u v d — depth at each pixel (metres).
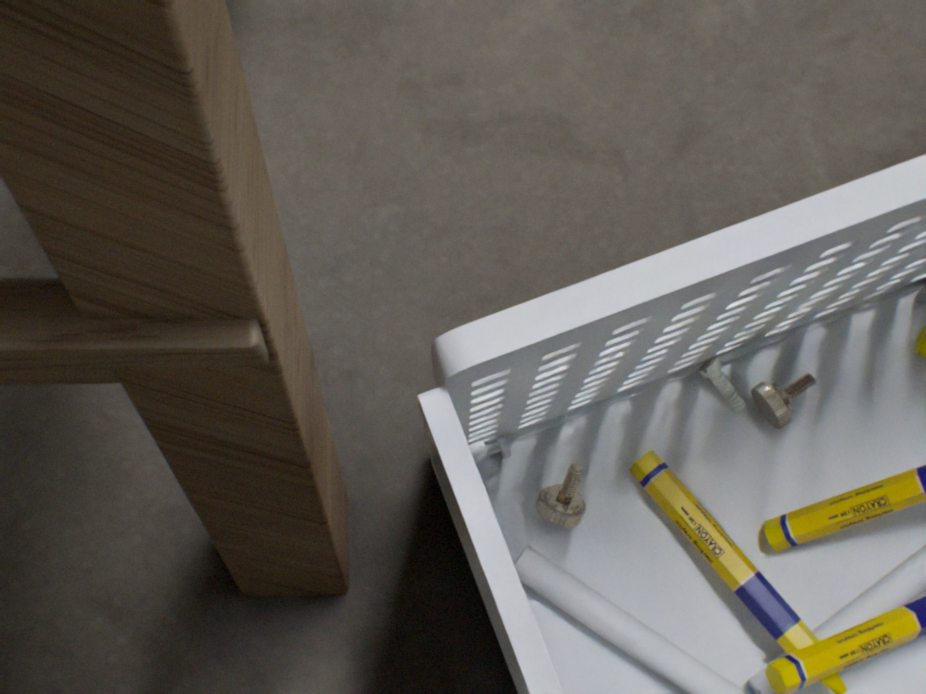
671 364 0.591
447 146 0.656
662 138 0.657
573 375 0.503
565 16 0.665
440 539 0.629
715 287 0.422
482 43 0.663
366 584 0.626
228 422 0.431
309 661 0.621
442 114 0.658
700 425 0.629
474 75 0.661
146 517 0.630
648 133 0.657
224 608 0.624
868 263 0.504
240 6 0.665
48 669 0.620
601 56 0.663
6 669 0.620
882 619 0.592
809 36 0.664
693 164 0.655
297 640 0.623
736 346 0.622
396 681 0.620
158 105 0.275
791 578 0.620
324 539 0.547
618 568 0.620
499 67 0.662
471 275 0.647
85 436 0.635
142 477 0.633
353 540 0.629
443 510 0.631
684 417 0.630
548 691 0.396
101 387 0.639
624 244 0.649
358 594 0.626
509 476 0.626
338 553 0.574
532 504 0.624
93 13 0.249
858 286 0.566
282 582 0.605
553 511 0.605
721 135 0.657
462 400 0.458
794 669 0.572
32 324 0.363
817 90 0.661
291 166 0.654
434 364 0.432
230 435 0.441
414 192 0.653
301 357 0.446
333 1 0.666
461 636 0.623
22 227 0.649
